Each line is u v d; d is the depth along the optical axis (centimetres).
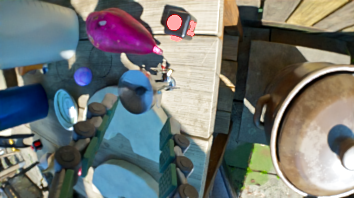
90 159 9.0
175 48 24.7
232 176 111.8
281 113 31.5
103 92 28.9
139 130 27.4
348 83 23.2
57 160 7.5
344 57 52.8
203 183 29.2
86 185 43.7
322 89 25.7
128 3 26.0
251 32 88.1
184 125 26.9
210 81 23.9
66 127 36.9
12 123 33.5
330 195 28.3
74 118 36.6
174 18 19.8
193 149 27.2
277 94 38.6
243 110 75.4
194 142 26.8
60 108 37.9
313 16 50.0
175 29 20.2
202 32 22.9
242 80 96.5
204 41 22.9
